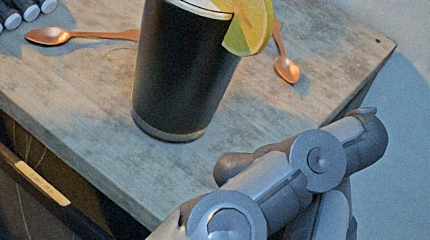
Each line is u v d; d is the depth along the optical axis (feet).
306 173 0.589
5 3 1.813
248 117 1.766
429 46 2.215
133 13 1.974
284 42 2.073
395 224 2.675
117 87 1.716
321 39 2.146
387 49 2.219
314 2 2.314
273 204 0.571
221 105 1.772
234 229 0.548
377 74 2.397
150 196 1.482
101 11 1.940
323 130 0.603
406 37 2.253
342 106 1.973
